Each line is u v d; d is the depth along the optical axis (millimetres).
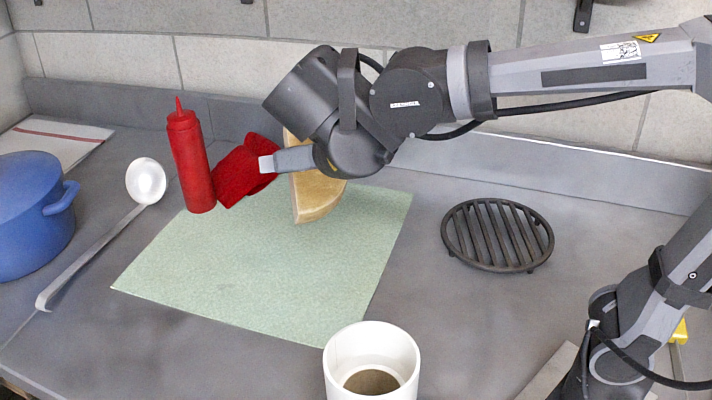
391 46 877
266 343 648
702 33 300
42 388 580
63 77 1177
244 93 1031
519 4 767
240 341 650
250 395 583
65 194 754
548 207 870
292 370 613
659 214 844
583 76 331
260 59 975
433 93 363
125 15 1016
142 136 1119
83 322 673
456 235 816
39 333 653
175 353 633
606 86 329
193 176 827
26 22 1118
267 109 422
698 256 373
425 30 841
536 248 785
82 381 591
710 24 314
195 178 830
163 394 581
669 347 611
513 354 622
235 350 638
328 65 395
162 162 1023
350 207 878
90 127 1153
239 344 646
